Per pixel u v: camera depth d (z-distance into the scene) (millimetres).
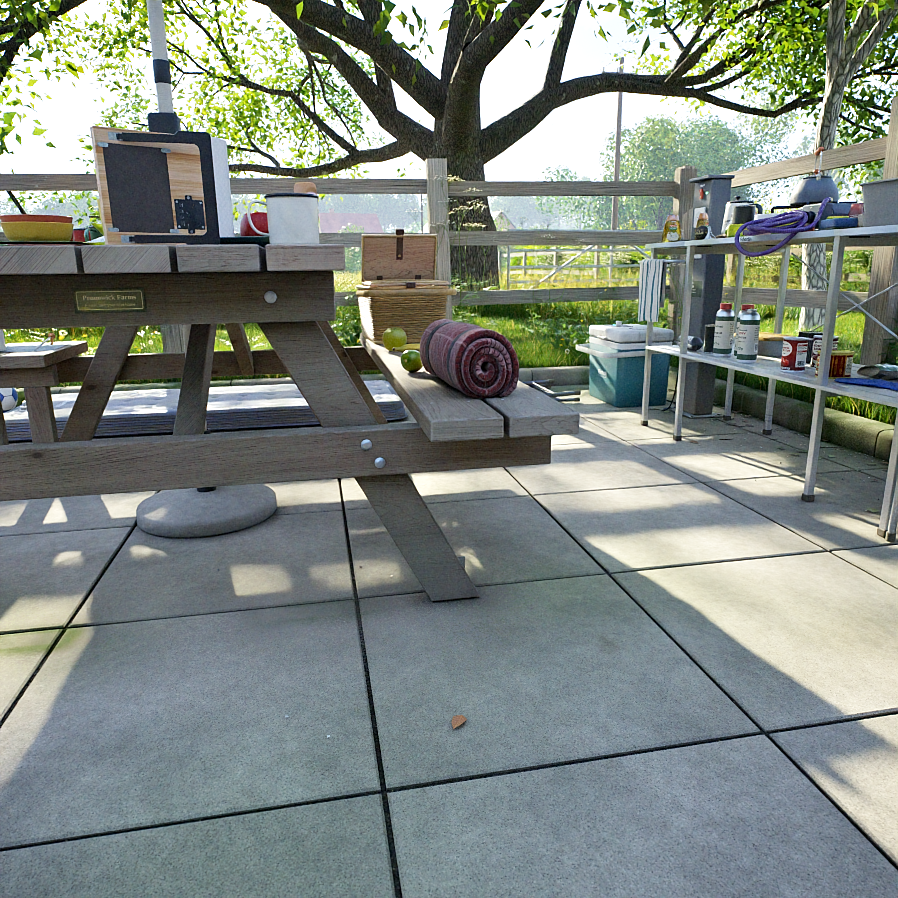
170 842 889
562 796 958
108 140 1102
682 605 1492
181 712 1152
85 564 1740
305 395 1347
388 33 4314
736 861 850
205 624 1438
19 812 943
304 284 1253
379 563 1724
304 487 2333
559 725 1105
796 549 1775
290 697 1188
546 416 1261
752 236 2279
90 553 1808
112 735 1097
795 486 2277
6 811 945
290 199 1121
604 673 1245
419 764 1023
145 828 920
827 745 1053
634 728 1096
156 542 1876
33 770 1022
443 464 1389
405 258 2597
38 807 951
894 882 818
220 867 851
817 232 1988
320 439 1328
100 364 2550
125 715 1146
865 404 2979
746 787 970
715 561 1715
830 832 891
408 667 1272
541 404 1348
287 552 1799
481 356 1393
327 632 1399
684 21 11940
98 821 926
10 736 1098
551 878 830
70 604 1531
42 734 1102
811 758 1026
